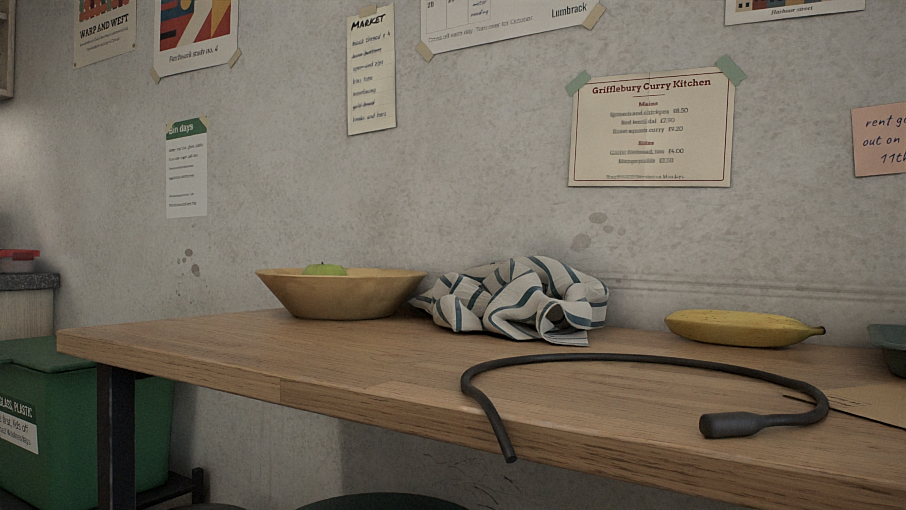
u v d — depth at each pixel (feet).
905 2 2.172
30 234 5.796
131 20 4.843
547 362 1.902
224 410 4.229
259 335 2.338
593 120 2.807
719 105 2.517
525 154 2.996
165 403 4.157
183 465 4.491
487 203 3.110
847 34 2.273
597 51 2.799
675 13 2.610
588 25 2.815
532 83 2.974
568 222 2.877
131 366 2.085
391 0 3.435
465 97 3.178
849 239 2.275
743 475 1.062
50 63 5.584
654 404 1.412
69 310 5.389
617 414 1.325
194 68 4.387
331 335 2.373
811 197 2.343
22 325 5.321
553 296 2.670
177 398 4.523
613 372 1.765
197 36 4.374
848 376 1.737
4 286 5.090
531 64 2.977
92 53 5.163
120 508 2.383
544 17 2.933
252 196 4.063
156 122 4.656
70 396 3.631
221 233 4.234
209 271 4.307
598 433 1.207
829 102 2.307
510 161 3.040
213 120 4.283
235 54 4.148
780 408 1.384
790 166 2.381
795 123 2.371
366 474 3.544
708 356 2.040
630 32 2.717
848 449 1.100
